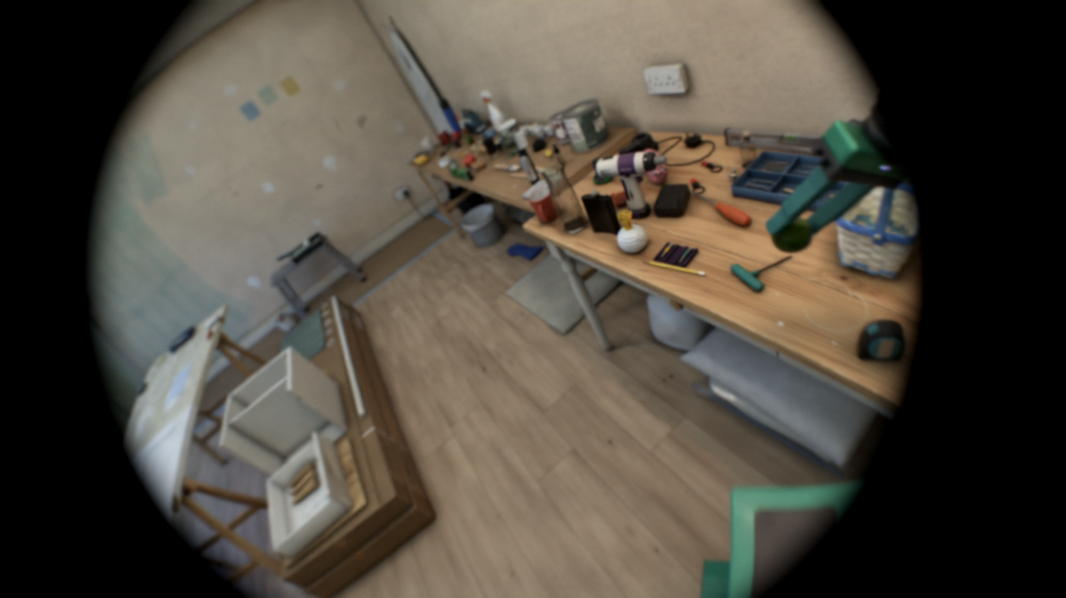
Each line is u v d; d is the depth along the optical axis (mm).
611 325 1735
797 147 895
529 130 1876
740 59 938
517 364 1817
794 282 649
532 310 2055
